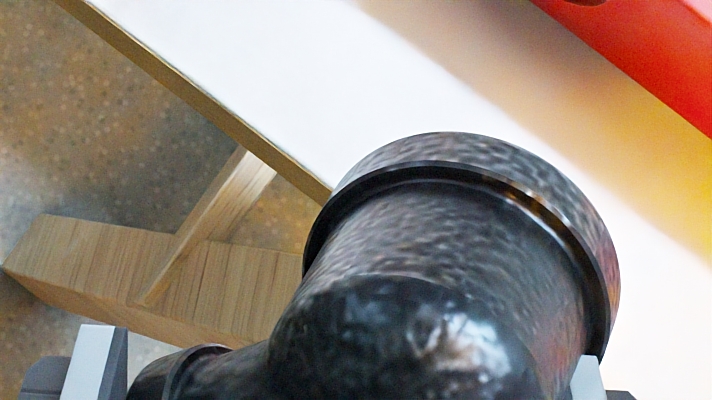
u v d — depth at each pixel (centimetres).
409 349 23.8
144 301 85.6
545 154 41.7
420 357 23.8
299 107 40.3
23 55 112.9
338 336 24.2
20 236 111.6
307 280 25.6
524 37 41.9
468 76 41.4
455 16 41.5
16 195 111.8
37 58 113.1
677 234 42.4
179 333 85.8
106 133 113.7
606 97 42.3
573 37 42.2
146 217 113.9
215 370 26.1
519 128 41.6
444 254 24.8
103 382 24.8
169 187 114.4
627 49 41.1
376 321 24.0
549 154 41.8
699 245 42.5
